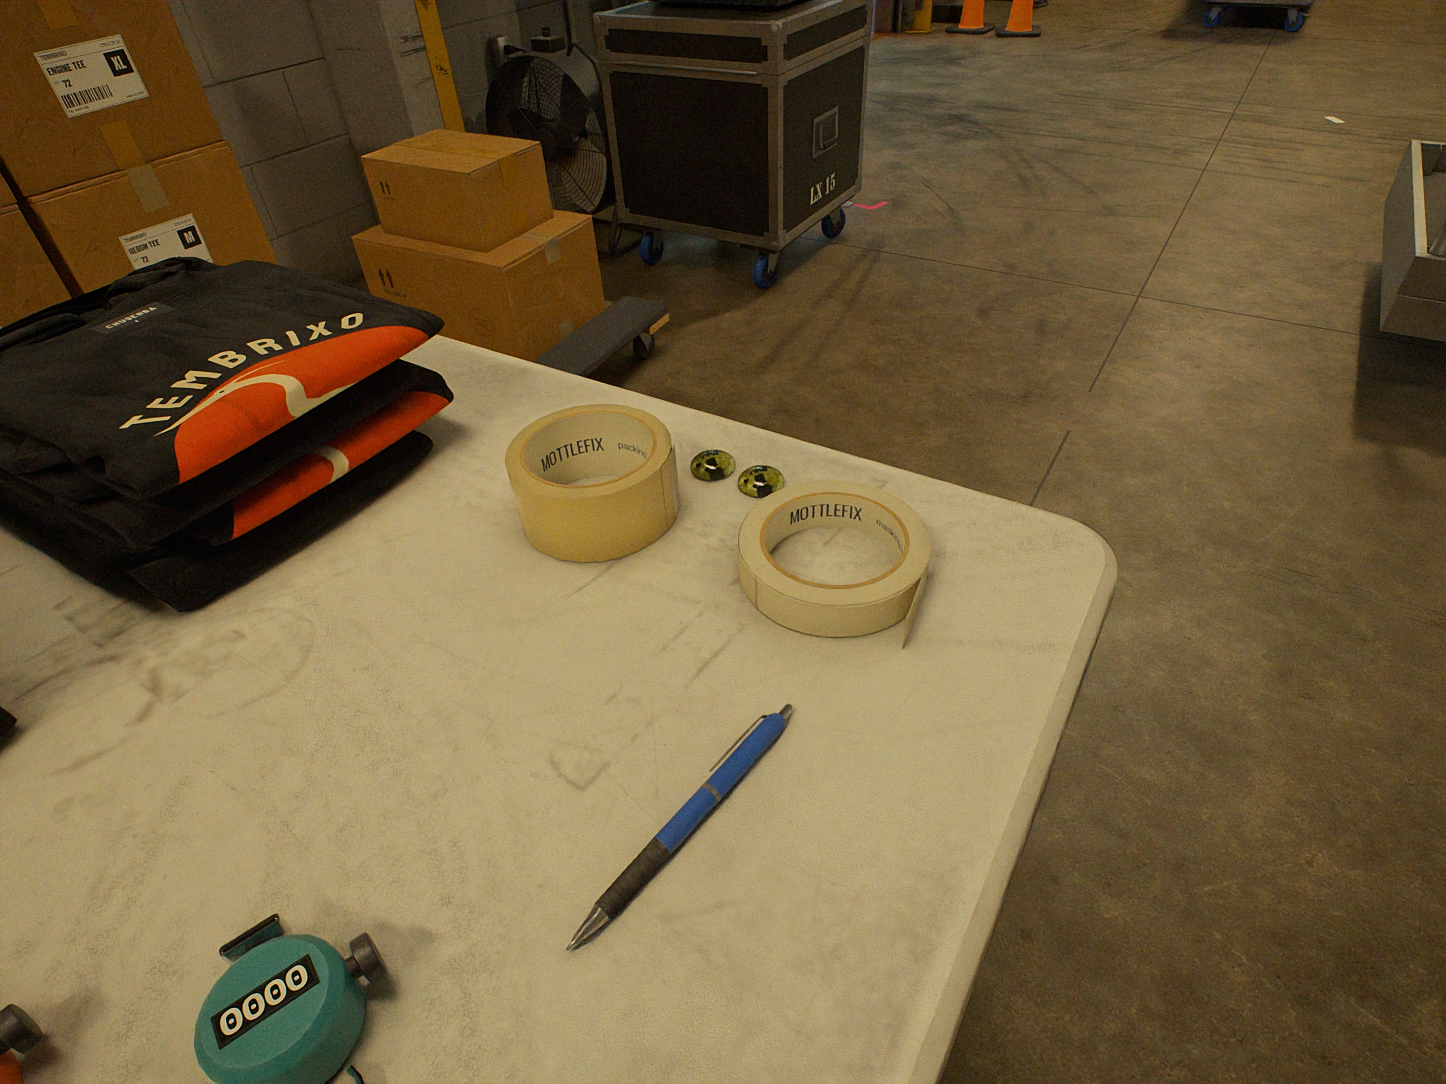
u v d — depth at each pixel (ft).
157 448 1.387
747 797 1.172
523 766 1.228
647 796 1.180
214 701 1.349
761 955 1.007
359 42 7.533
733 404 6.598
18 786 1.240
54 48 4.698
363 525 1.686
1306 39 15.723
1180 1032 3.078
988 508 1.639
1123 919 3.400
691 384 6.867
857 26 7.711
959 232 9.138
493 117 9.086
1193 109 12.434
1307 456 5.741
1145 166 10.549
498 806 1.179
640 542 1.576
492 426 1.952
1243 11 18.113
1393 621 4.561
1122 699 4.242
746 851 1.110
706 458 1.758
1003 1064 3.024
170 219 5.445
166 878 1.117
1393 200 7.398
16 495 1.689
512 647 1.411
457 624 1.459
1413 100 12.282
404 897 1.082
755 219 7.676
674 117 7.503
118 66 4.976
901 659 1.353
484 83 9.527
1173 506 5.395
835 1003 0.962
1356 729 4.044
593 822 1.153
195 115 5.409
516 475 1.525
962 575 1.497
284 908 1.078
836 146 8.111
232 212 5.766
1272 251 8.383
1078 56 15.479
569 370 6.088
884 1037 0.933
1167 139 11.367
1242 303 7.541
